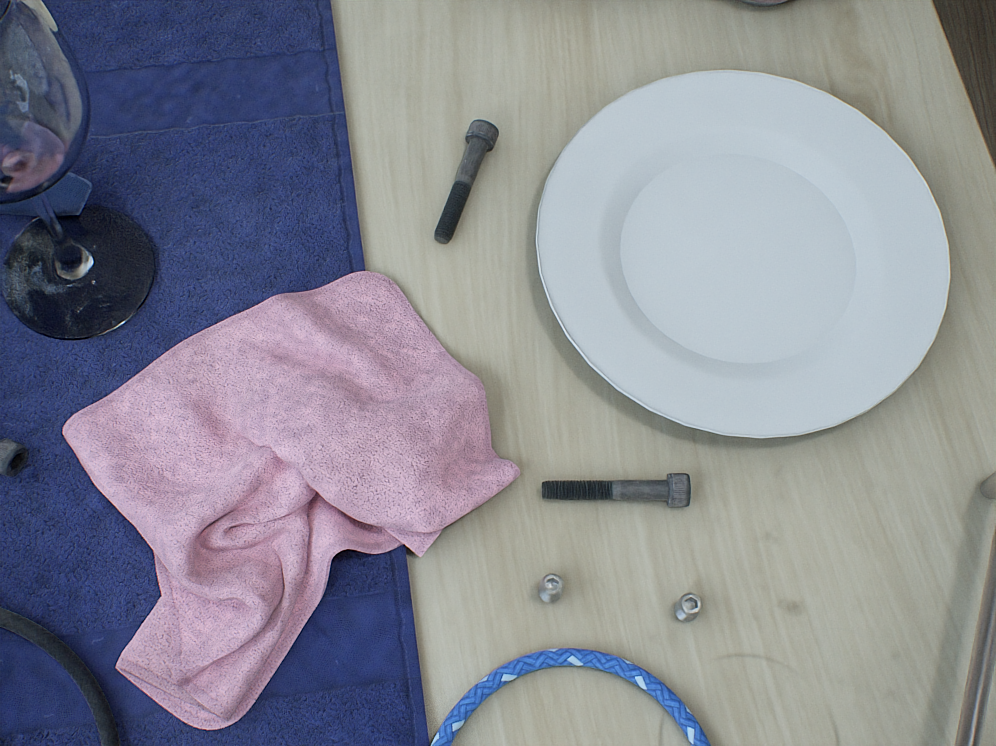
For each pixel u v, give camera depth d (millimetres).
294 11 723
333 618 598
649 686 588
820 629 610
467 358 654
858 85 725
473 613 606
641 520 626
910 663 605
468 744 584
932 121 718
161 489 601
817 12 742
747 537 625
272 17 721
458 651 599
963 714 563
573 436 640
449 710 589
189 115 695
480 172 694
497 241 679
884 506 633
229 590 573
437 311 663
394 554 611
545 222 664
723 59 727
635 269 670
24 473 618
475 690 585
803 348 657
